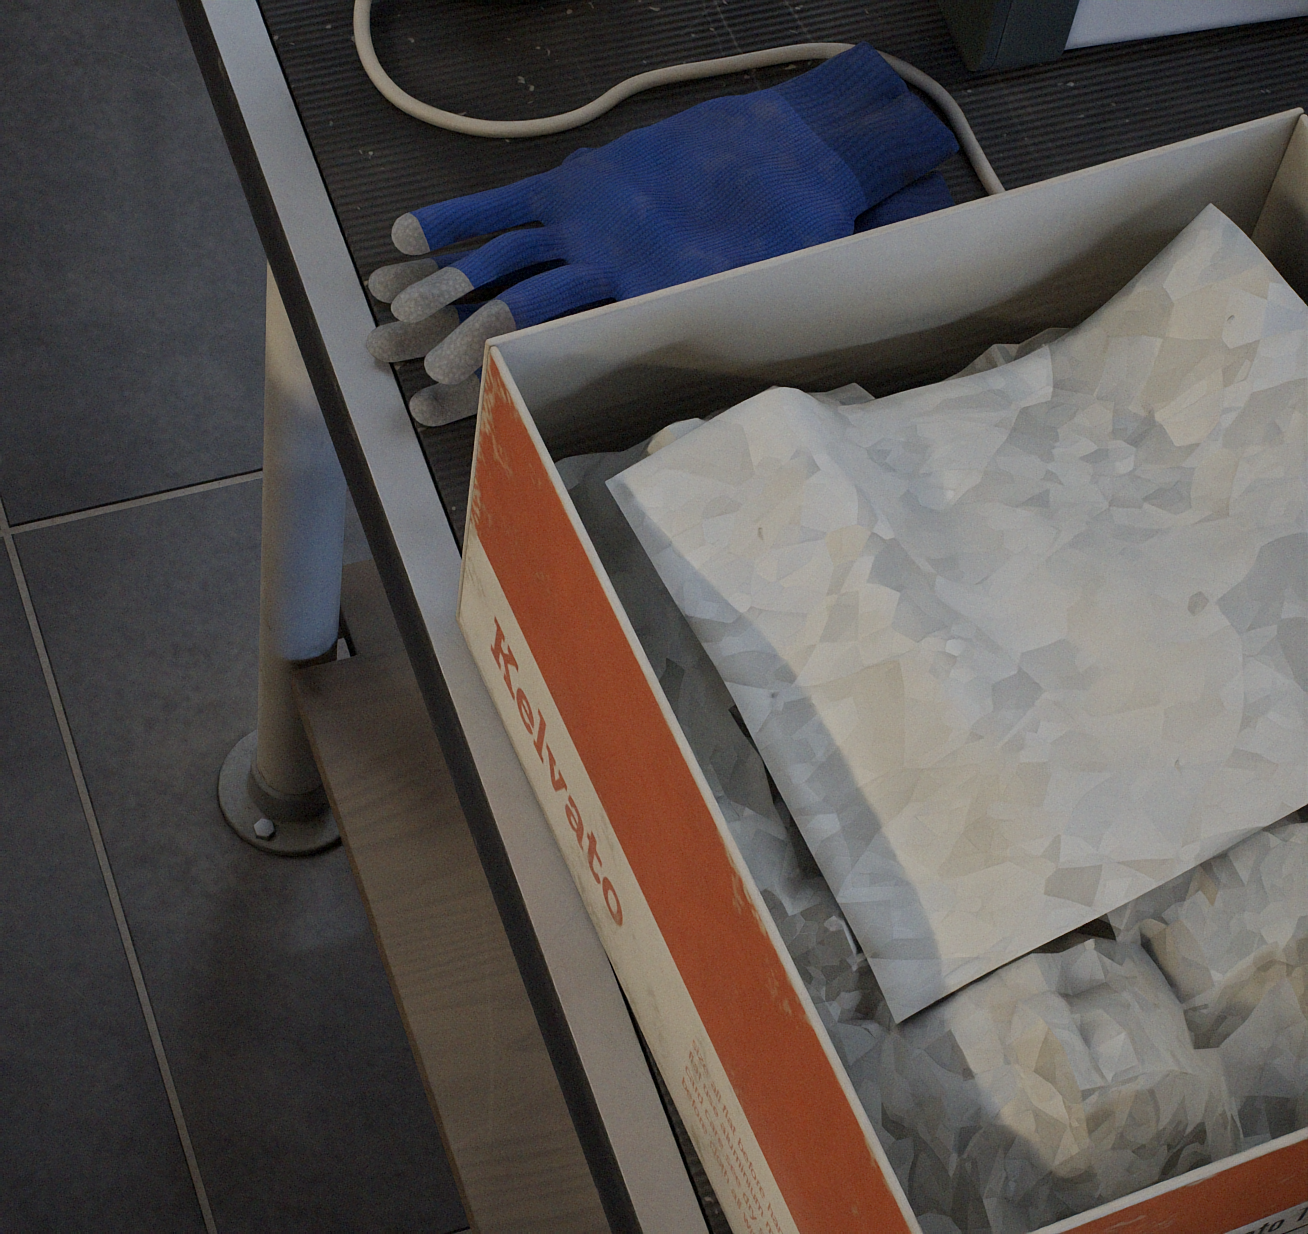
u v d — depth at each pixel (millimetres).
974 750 1012
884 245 1099
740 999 1004
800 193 1260
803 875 1035
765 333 1113
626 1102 1103
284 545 1781
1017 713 1019
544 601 1077
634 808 1049
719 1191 1083
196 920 1984
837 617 1039
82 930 1973
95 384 2166
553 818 1141
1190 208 1158
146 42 2312
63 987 1954
